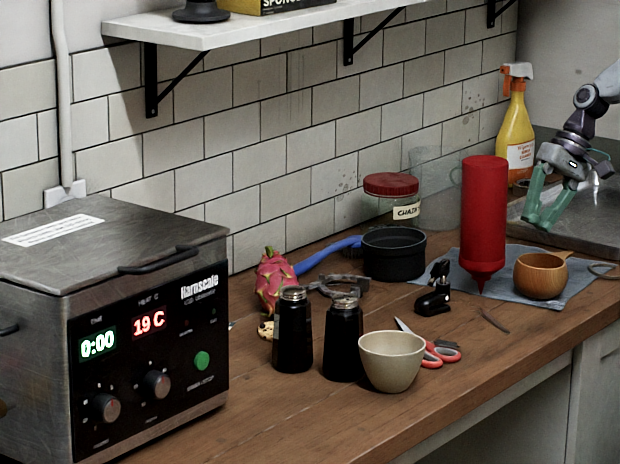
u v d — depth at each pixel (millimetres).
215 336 2125
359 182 2994
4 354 1958
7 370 1962
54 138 2313
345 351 2273
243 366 2344
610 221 3055
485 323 2527
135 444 2037
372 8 2561
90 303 1914
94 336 1926
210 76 2574
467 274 2754
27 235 2067
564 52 3322
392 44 2991
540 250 2880
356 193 2993
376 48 2950
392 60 3002
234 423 2150
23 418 1966
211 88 2582
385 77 2995
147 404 2036
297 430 2130
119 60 2392
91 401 1946
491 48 3300
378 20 2938
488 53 3293
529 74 3255
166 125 2511
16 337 1934
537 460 2719
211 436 2109
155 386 2007
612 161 3313
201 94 2565
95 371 1941
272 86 2715
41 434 1951
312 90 2813
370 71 2951
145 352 2012
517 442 2737
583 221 3053
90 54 2339
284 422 2155
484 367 2350
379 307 2593
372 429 2136
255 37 2329
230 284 2693
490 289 2680
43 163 2304
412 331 2490
